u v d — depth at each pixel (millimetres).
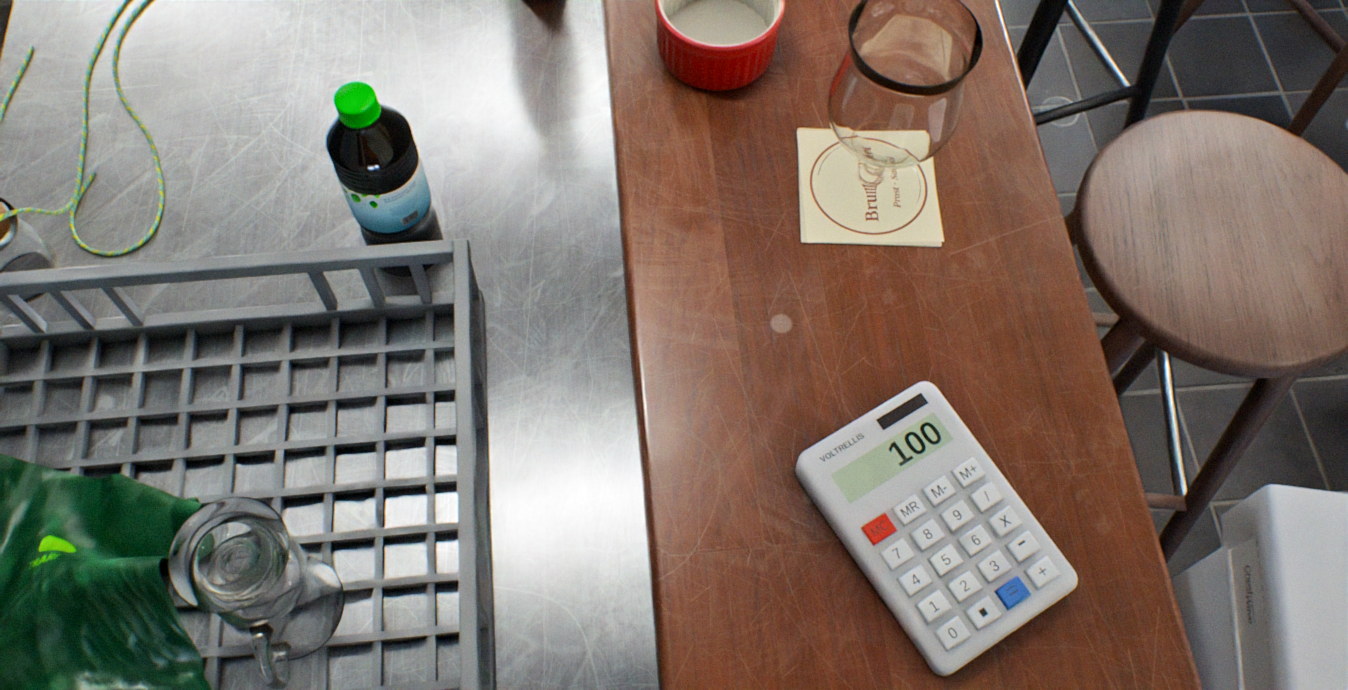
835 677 610
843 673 612
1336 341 1124
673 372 690
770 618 624
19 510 821
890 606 622
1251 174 1218
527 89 1039
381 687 782
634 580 834
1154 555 646
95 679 763
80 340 902
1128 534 651
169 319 897
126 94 1024
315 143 1005
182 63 1042
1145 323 1132
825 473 643
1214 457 1408
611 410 896
